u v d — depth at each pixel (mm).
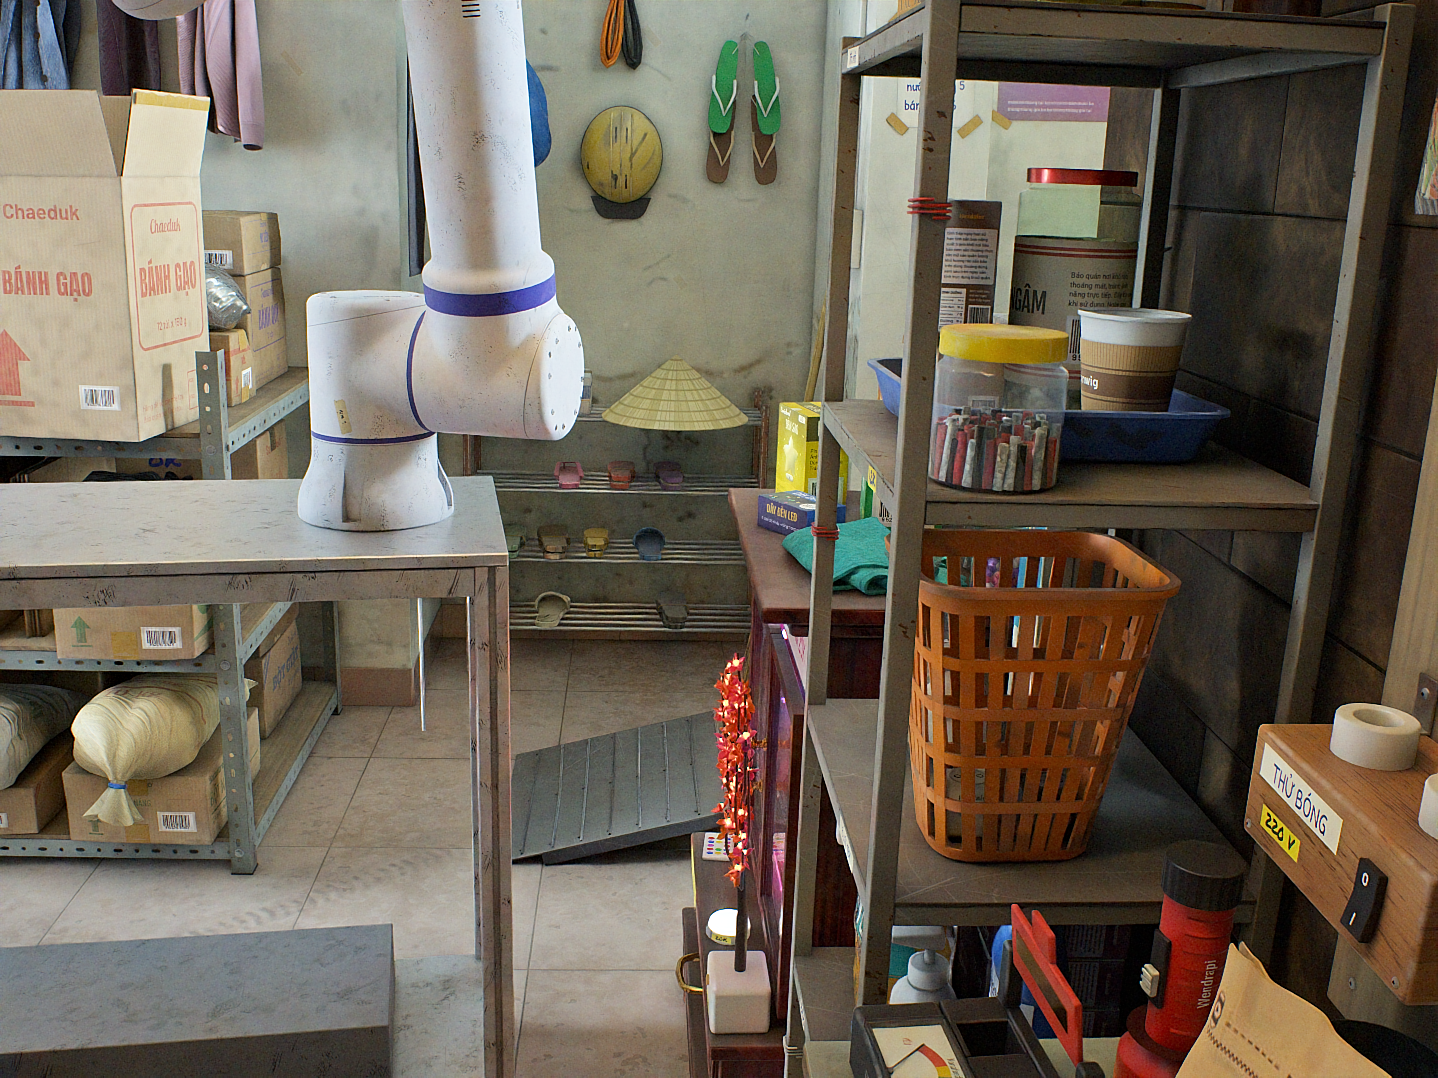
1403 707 867
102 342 2317
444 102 1471
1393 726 806
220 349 2675
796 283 3872
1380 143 896
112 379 2334
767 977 1771
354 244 3250
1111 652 1023
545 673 3832
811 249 3848
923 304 910
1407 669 863
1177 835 1150
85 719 2546
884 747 995
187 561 1538
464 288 1556
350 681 3538
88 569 1518
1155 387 1075
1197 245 1259
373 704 3558
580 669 3872
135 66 3094
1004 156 3270
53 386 2347
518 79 1494
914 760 1133
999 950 1211
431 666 3856
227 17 2971
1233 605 1174
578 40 3668
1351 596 979
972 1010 898
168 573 1537
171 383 2463
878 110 2949
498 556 1608
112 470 2932
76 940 2437
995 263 1155
